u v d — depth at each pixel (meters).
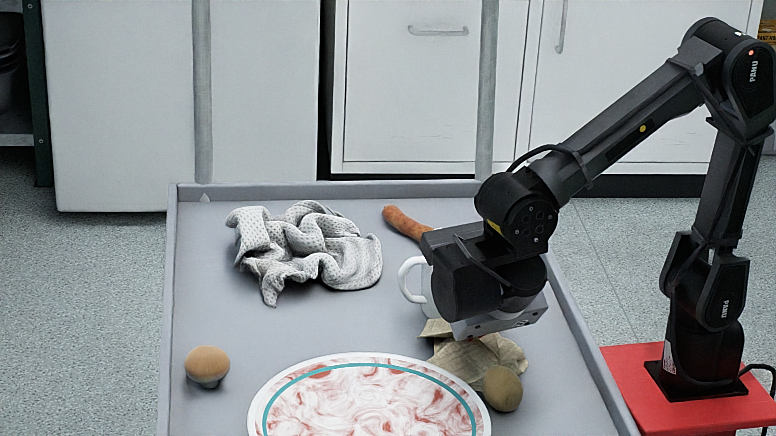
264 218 1.737
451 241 1.440
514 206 1.305
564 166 1.323
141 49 2.898
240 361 1.511
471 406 1.420
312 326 1.585
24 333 2.678
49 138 3.224
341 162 3.190
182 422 1.404
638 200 3.351
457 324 1.430
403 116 3.149
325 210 1.779
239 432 1.393
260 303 1.627
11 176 3.313
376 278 1.669
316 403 1.437
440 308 1.364
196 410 1.424
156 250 3.008
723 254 1.468
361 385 1.468
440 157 3.207
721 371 1.544
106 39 2.881
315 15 2.898
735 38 1.341
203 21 1.793
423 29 3.053
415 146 3.188
